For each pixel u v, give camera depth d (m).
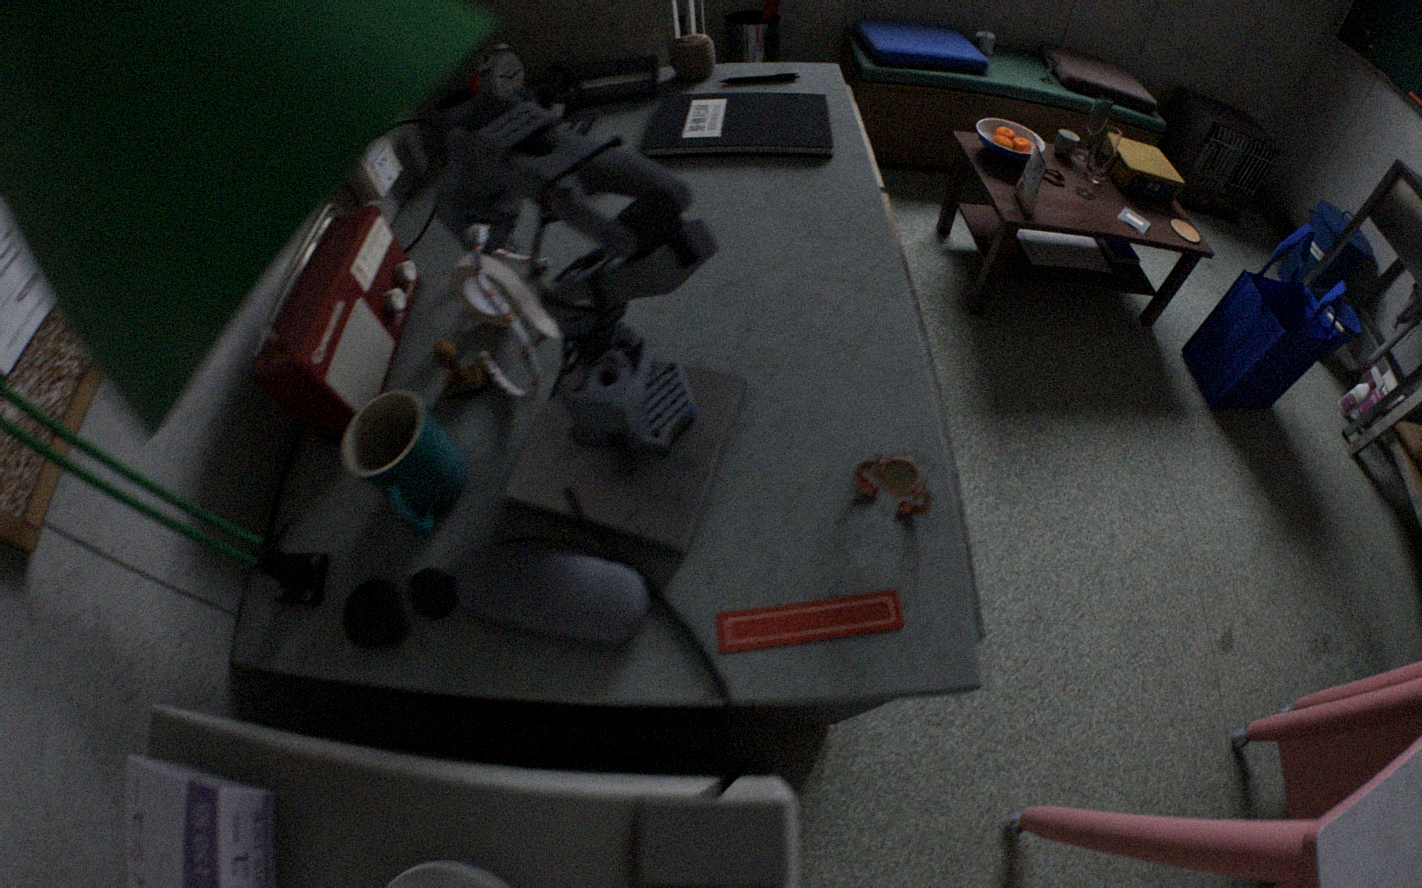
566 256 0.589
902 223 1.664
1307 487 1.254
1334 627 1.067
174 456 0.339
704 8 1.557
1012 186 1.221
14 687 0.152
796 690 0.393
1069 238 1.479
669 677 0.398
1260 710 1.000
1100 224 1.171
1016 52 1.569
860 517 0.449
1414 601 1.071
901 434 0.481
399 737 0.684
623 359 0.407
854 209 0.616
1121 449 1.304
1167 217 1.215
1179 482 1.262
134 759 0.198
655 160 0.672
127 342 0.061
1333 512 1.216
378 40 0.066
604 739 1.041
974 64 1.400
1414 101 0.764
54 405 0.197
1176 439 1.319
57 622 0.204
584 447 0.459
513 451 0.480
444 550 0.440
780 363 0.514
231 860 0.192
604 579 0.388
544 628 0.385
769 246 0.586
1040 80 1.452
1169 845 0.483
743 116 0.693
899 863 0.933
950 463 0.509
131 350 0.062
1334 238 1.312
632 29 0.795
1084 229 1.157
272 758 0.253
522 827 0.248
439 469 0.420
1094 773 0.982
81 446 0.198
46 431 0.192
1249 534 1.195
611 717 0.743
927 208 1.705
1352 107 1.116
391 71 0.069
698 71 0.765
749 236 0.594
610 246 0.281
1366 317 1.395
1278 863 0.315
